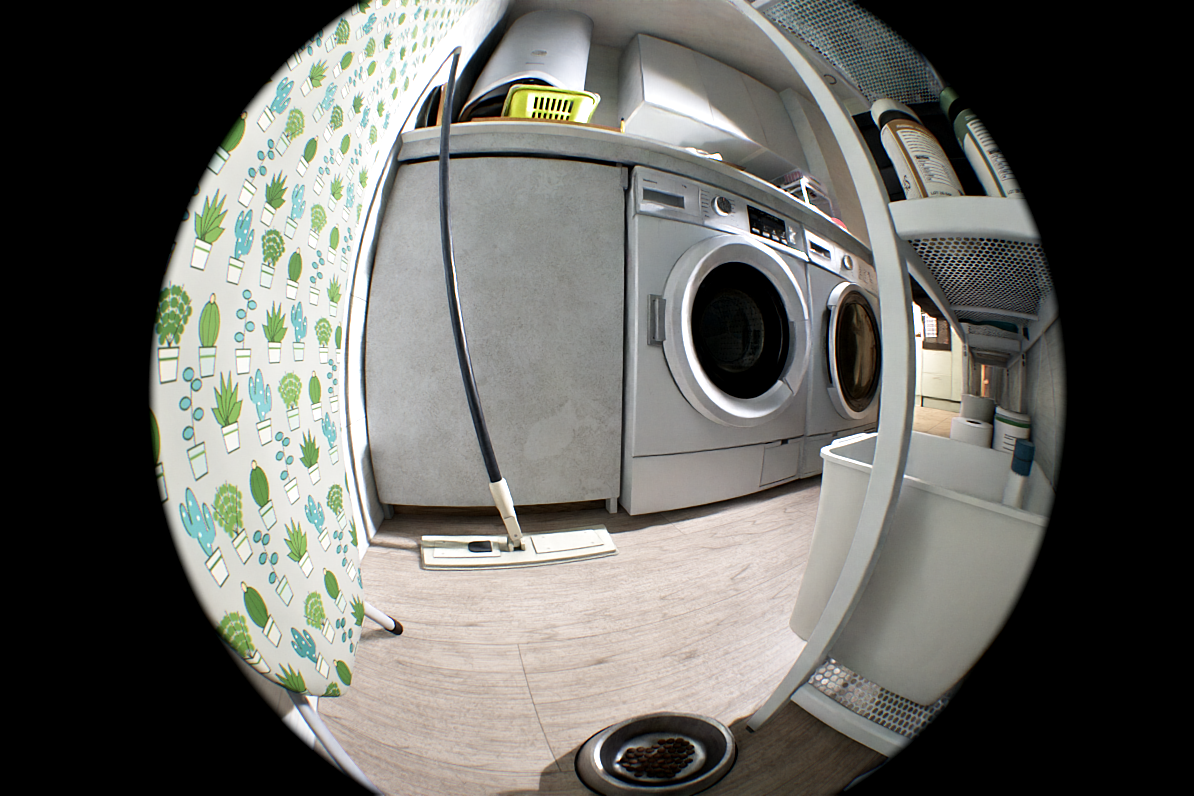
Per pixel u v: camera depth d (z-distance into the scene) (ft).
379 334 1.961
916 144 0.222
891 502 0.414
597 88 4.013
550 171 2.221
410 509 2.289
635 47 3.180
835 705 0.302
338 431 0.703
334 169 0.440
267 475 0.302
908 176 0.329
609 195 2.391
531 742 0.550
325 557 0.452
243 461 0.221
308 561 0.366
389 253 1.908
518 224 2.205
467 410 2.230
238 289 0.187
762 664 0.928
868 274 3.401
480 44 2.065
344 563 0.541
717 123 3.598
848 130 0.353
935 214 0.238
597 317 2.462
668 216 2.365
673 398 2.537
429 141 1.747
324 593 0.375
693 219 2.424
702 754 0.445
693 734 0.559
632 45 3.273
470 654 1.009
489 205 2.115
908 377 0.391
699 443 2.638
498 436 2.316
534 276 2.289
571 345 2.422
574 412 2.474
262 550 0.203
